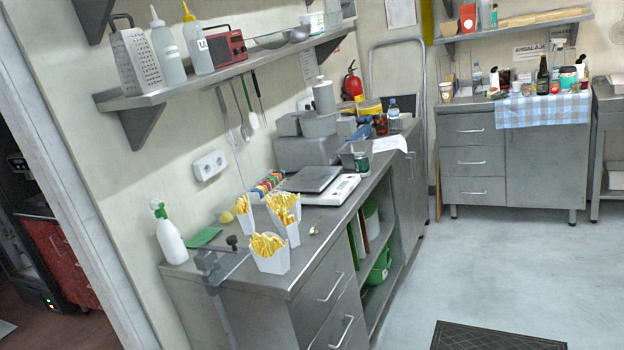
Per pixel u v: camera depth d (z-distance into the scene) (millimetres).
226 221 1676
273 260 1231
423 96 2869
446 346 1920
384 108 3031
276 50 1799
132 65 1166
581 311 1945
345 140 2147
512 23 2290
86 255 1347
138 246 1411
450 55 2468
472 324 2014
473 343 1902
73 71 1208
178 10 1556
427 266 2509
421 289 2328
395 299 2298
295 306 1254
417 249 2697
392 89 3121
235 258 1393
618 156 2604
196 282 1309
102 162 1291
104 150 1297
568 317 1929
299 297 1275
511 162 2528
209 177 1655
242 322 1367
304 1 2389
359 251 1924
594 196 2475
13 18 1069
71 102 1204
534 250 2432
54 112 1162
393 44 2966
